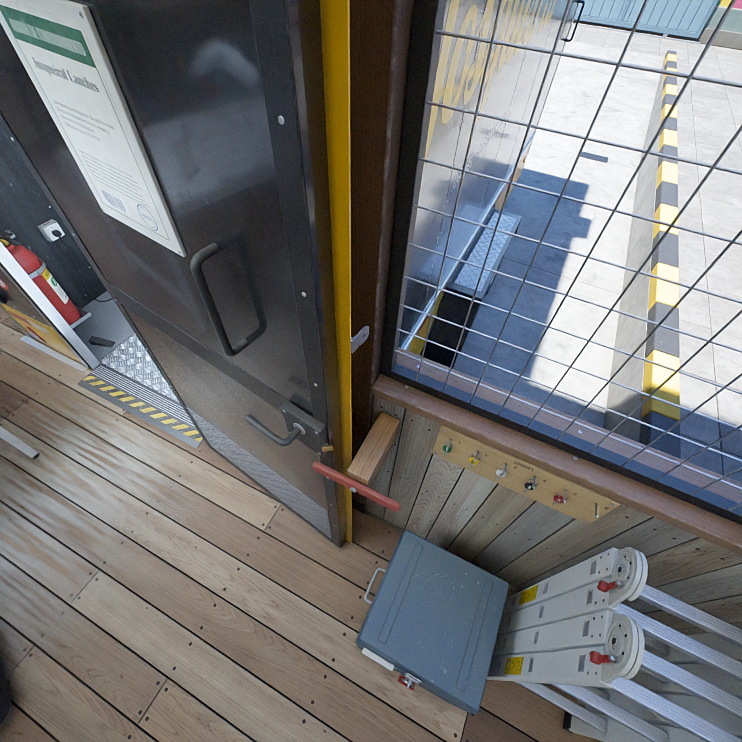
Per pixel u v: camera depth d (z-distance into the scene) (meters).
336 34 0.337
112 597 1.515
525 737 1.322
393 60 0.459
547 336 3.147
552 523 1.085
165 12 0.374
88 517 1.694
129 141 0.541
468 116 1.432
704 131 4.912
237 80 0.377
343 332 0.635
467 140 1.553
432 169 1.280
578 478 0.853
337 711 1.340
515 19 1.516
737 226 3.495
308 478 1.202
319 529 1.639
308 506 1.466
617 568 0.791
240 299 0.678
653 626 0.815
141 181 0.594
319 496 1.270
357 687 1.382
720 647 0.880
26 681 1.350
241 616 1.497
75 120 0.589
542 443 0.894
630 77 6.689
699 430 2.126
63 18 0.453
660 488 0.828
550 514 1.055
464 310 2.480
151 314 1.032
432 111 1.077
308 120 0.377
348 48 0.340
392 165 0.569
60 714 1.302
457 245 2.273
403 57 0.475
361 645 1.154
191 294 0.790
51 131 0.678
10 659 1.384
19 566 1.565
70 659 1.392
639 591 0.725
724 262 3.136
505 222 2.996
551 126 5.814
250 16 0.326
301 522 1.723
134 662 1.395
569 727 1.306
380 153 0.544
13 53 0.583
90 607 1.491
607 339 3.159
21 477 1.787
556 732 1.333
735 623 1.023
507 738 1.318
